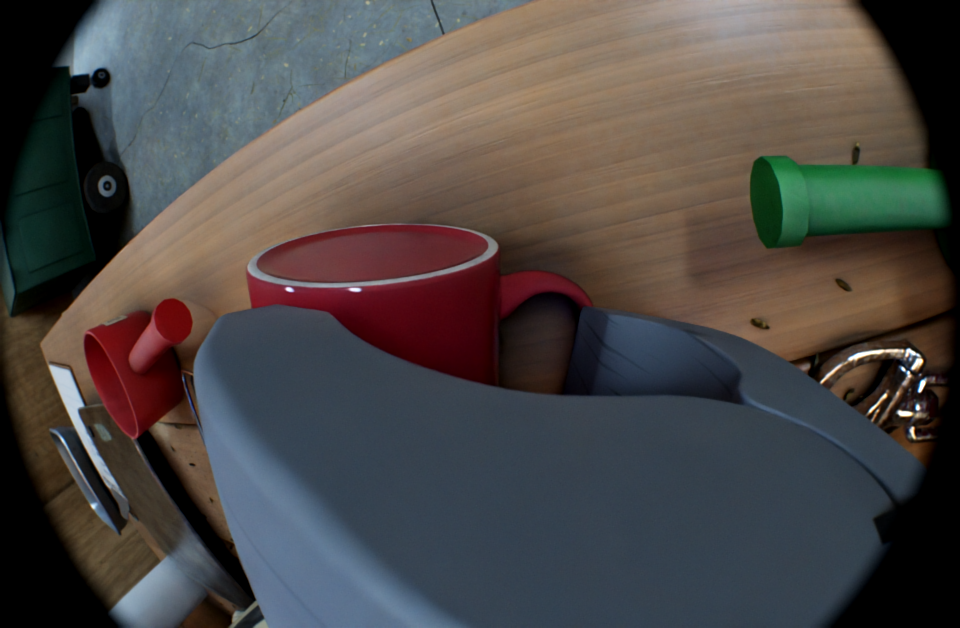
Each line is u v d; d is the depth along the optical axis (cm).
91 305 32.2
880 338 12.4
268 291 10.2
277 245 14.1
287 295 9.9
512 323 17.4
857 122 10.2
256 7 108.6
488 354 12.8
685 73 12.3
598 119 13.9
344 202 18.1
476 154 15.6
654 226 14.5
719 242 13.8
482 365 12.5
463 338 11.5
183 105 131.3
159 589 47.6
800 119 11.2
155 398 24.6
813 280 12.8
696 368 7.6
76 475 73.7
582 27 12.8
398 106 15.9
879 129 9.9
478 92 14.8
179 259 23.4
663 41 12.1
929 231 9.9
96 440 40.1
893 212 7.2
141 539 87.8
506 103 14.7
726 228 13.6
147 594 45.2
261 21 109.9
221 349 5.2
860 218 7.7
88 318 33.6
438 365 11.2
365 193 17.6
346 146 17.2
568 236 15.6
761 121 11.8
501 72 14.3
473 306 11.5
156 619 42.7
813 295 13.0
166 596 47.5
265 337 5.9
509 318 17.4
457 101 15.2
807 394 5.2
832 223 8.0
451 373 11.5
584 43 13.0
